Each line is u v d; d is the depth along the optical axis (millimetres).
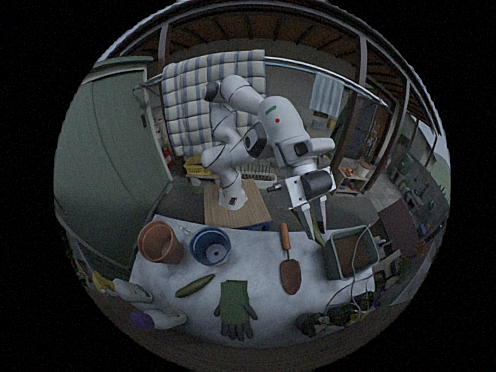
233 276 342
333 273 290
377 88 1236
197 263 363
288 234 476
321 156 2680
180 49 1148
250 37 1078
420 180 1117
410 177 1588
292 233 479
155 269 300
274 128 233
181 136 894
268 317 225
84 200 273
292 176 231
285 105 219
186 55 1323
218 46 1276
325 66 1391
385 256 534
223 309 232
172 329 124
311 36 737
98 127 340
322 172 212
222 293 277
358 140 2442
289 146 210
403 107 503
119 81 331
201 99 704
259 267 373
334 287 278
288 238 436
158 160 1323
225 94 360
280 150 225
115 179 645
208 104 738
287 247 406
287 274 347
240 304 251
